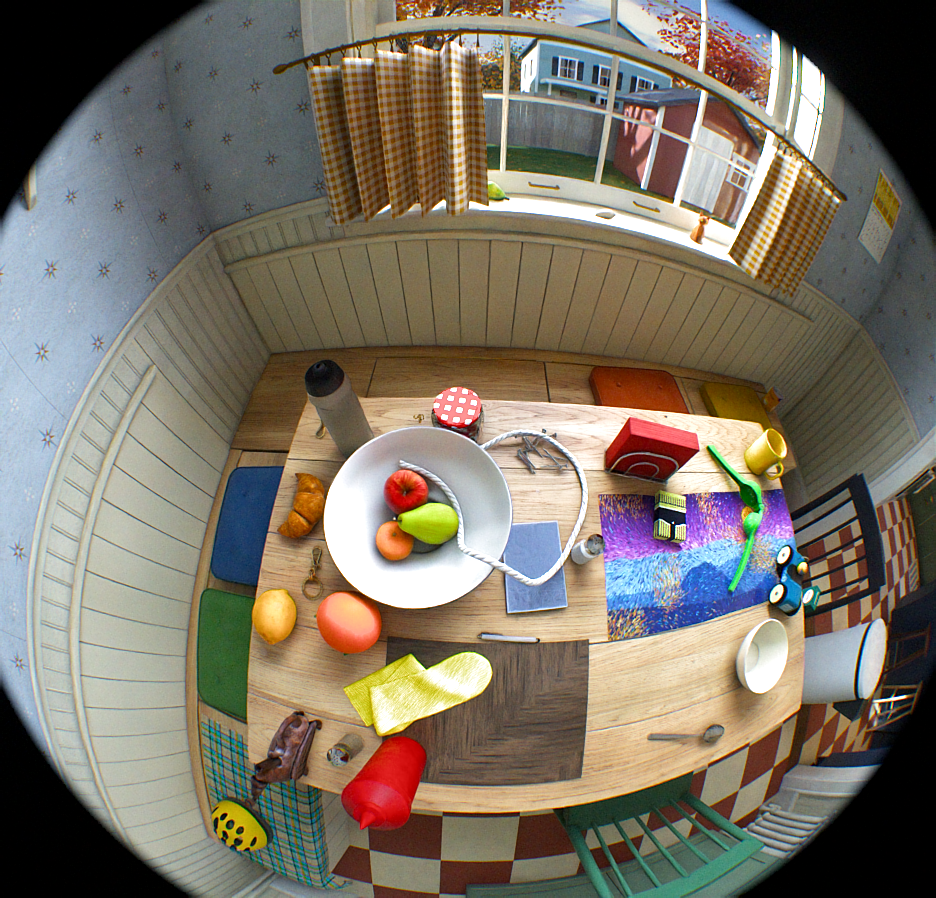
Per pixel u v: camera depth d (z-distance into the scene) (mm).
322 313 1038
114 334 426
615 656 437
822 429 1014
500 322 1073
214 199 582
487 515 518
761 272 599
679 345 1058
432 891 422
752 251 565
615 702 396
